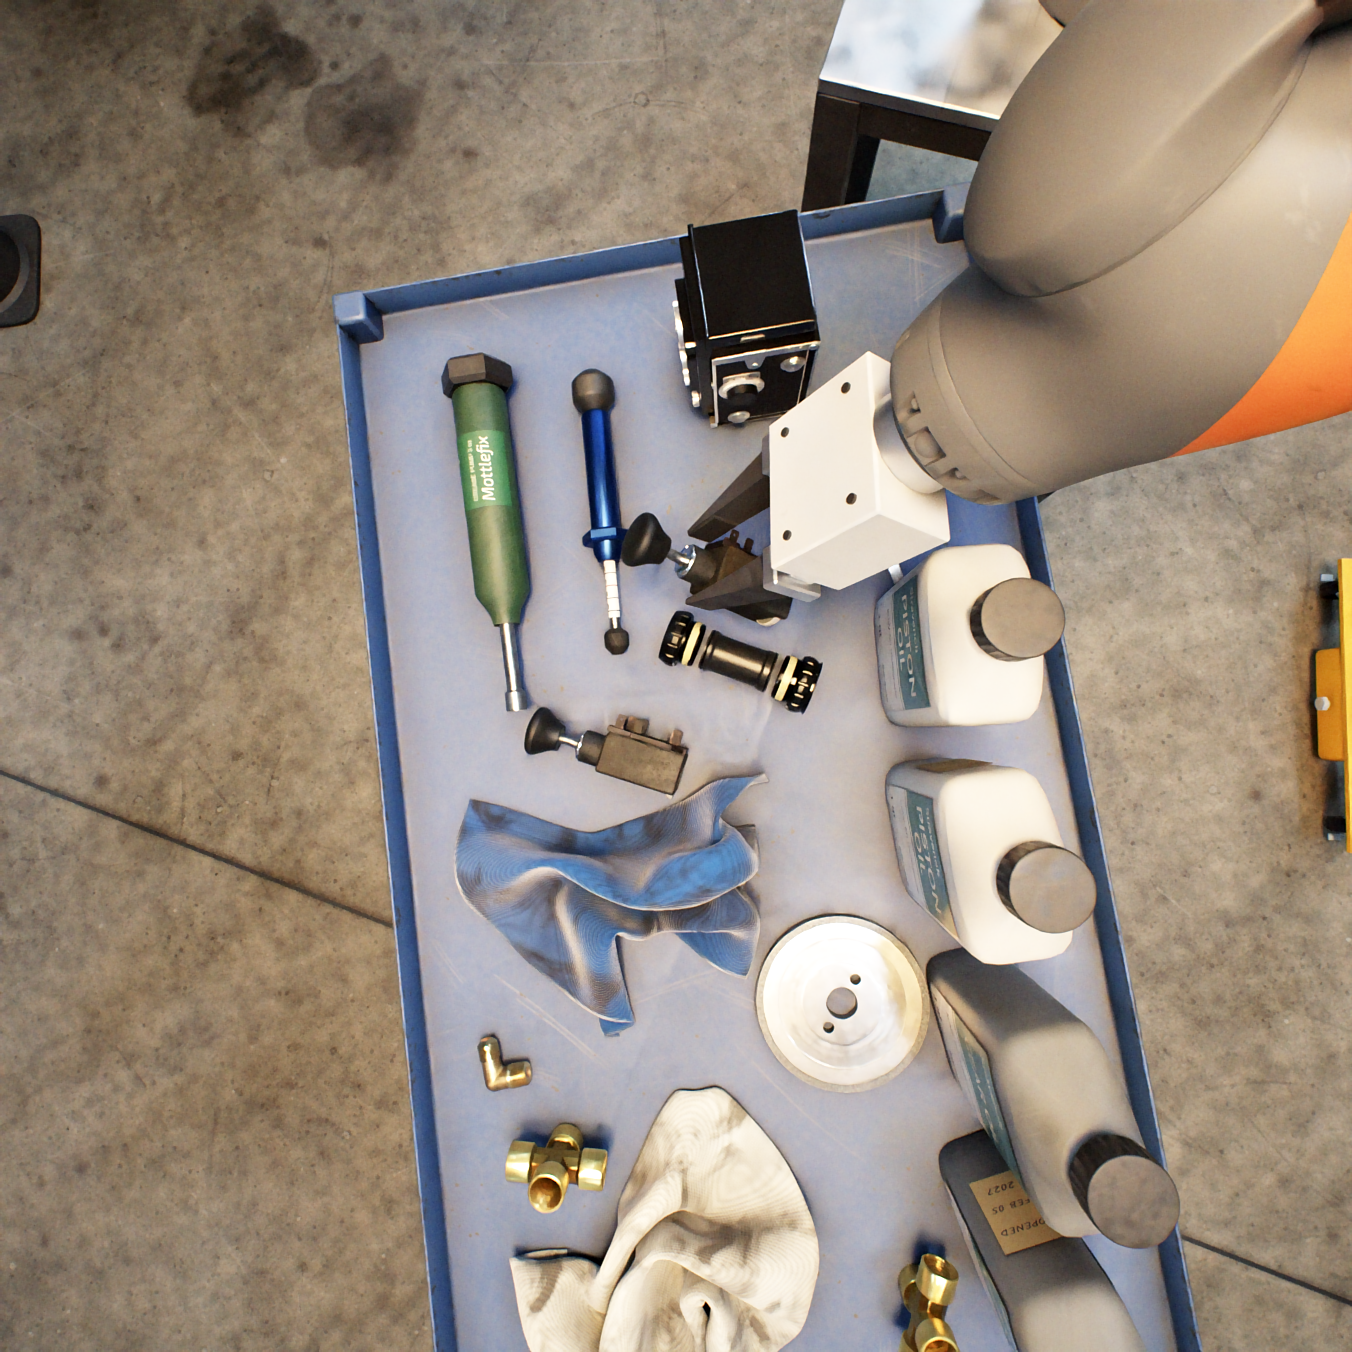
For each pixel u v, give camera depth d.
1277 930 1.356
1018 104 0.255
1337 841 1.363
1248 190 0.216
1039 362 0.284
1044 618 0.382
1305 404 0.257
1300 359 0.238
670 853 0.560
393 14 1.672
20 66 1.732
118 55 1.715
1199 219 0.222
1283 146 0.211
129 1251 1.456
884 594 0.598
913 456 0.363
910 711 0.517
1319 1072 1.329
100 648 1.580
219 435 1.606
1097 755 1.408
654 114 1.601
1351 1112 1.319
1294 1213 1.311
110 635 1.581
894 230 0.642
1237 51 0.197
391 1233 1.422
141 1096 1.483
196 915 1.510
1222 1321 1.303
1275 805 1.377
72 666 1.581
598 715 0.621
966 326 0.308
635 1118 0.588
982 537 0.611
